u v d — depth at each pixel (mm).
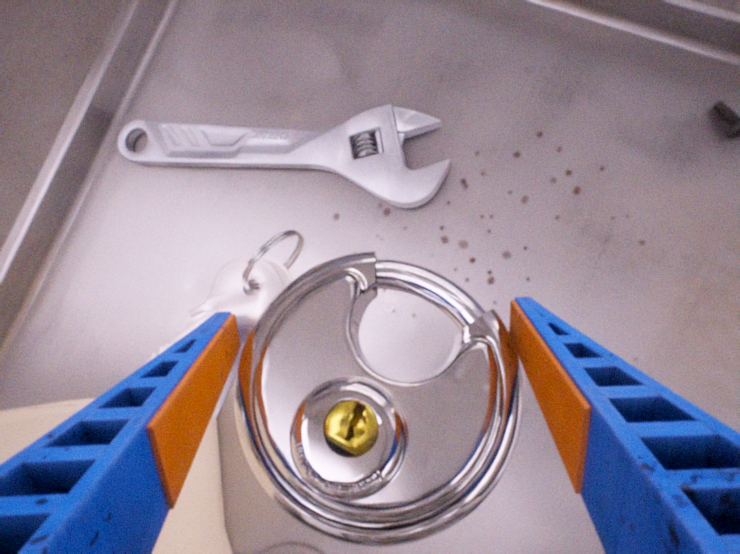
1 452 168
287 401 117
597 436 82
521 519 271
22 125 1415
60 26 1426
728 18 256
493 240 290
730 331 263
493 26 303
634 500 70
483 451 113
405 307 295
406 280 131
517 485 273
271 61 328
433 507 115
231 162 314
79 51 1406
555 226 284
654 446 76
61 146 335
